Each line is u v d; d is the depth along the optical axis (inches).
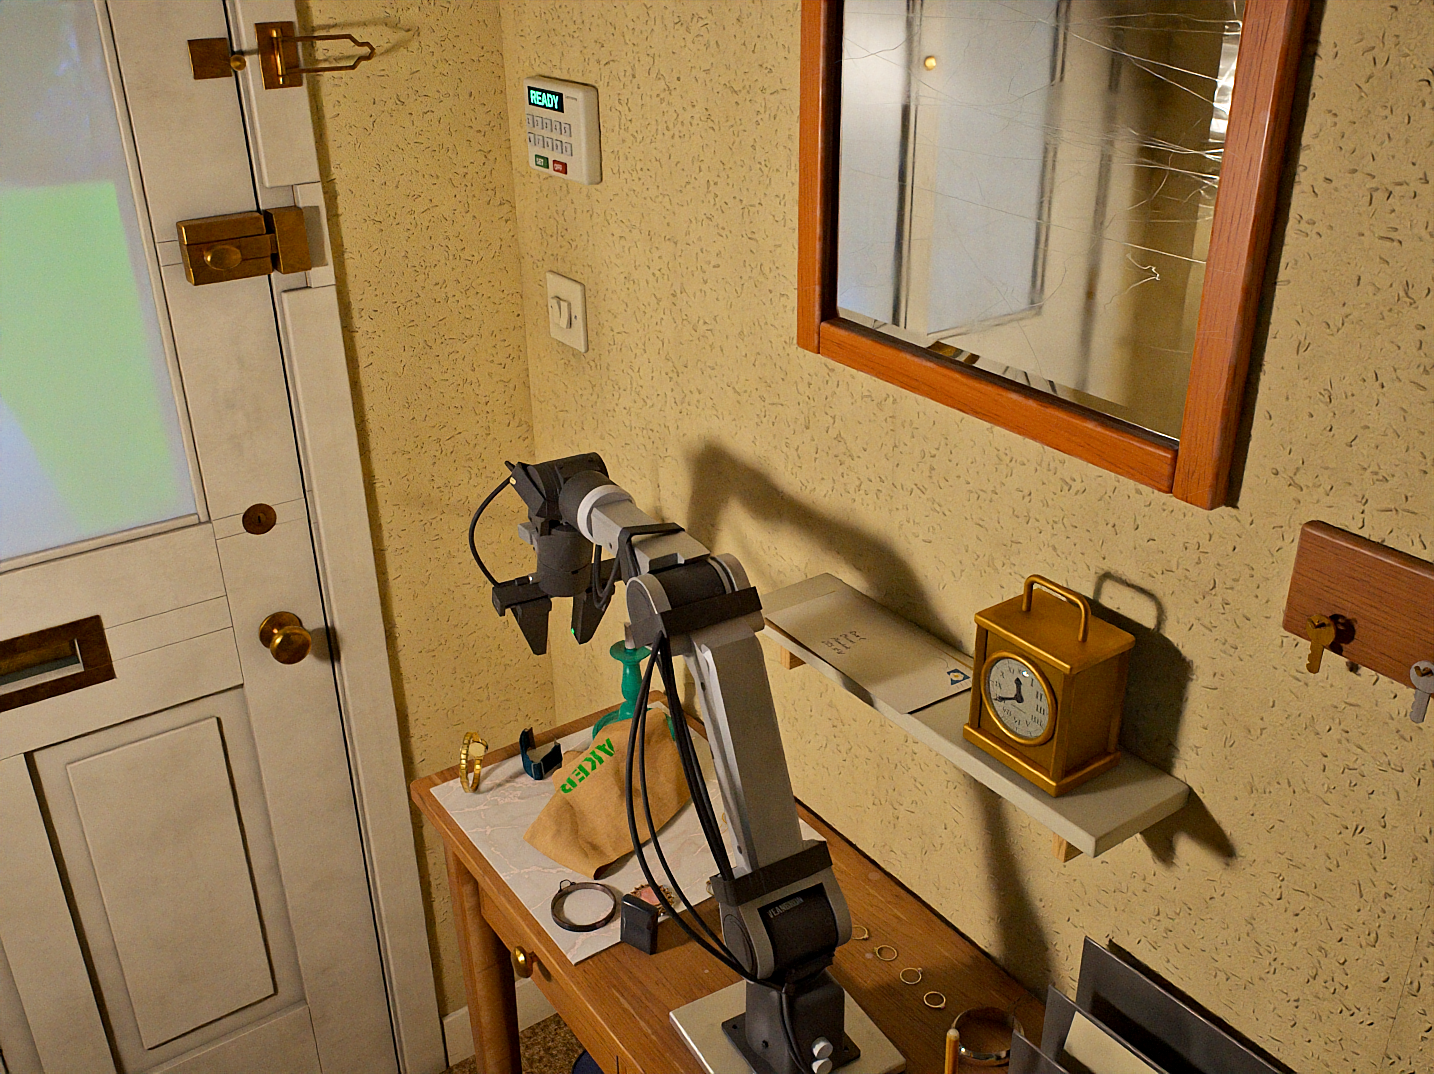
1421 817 33.30
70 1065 69.04
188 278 58.06
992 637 39.64
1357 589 32.52
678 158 53.17
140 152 55.69
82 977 67.66
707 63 49.89
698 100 50.99
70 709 62.37
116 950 68.85
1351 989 36.45
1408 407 30.80
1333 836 35.63
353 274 62.72
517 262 67.48
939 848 50.70
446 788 58.80
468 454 69.77
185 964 71.25
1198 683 38.10
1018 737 39.58
